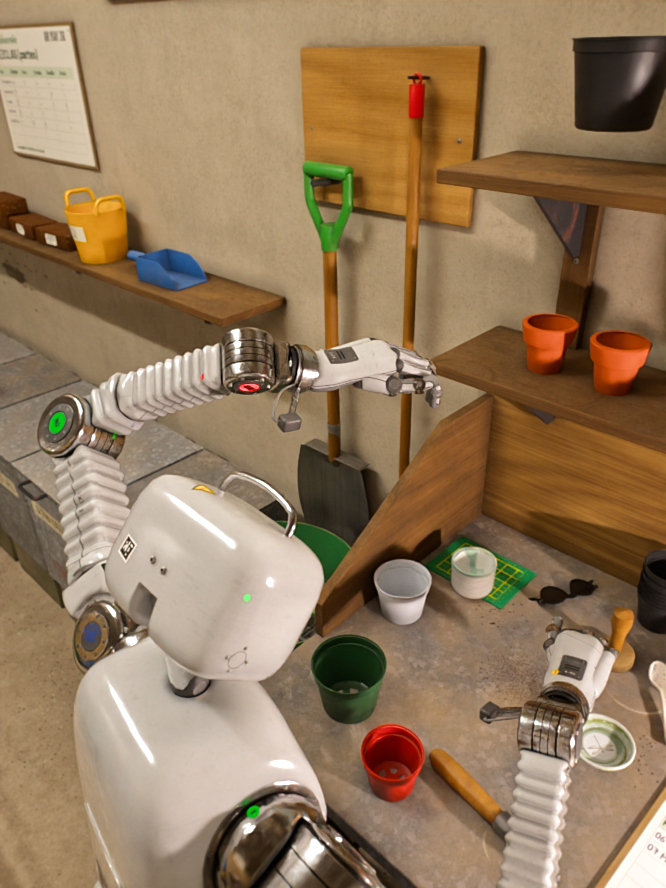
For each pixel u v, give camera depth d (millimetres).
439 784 1009
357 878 569
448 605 1322
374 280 1555
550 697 907
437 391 979
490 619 1288
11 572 2771
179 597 567
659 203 858
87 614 824
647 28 997
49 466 2178
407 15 1251
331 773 1028
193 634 550
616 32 1027
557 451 1356
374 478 1824
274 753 629
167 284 1859
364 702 1067
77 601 844
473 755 1048
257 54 1540
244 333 865
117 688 663
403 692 1151
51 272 2743
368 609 1318
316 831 591
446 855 922
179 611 562
